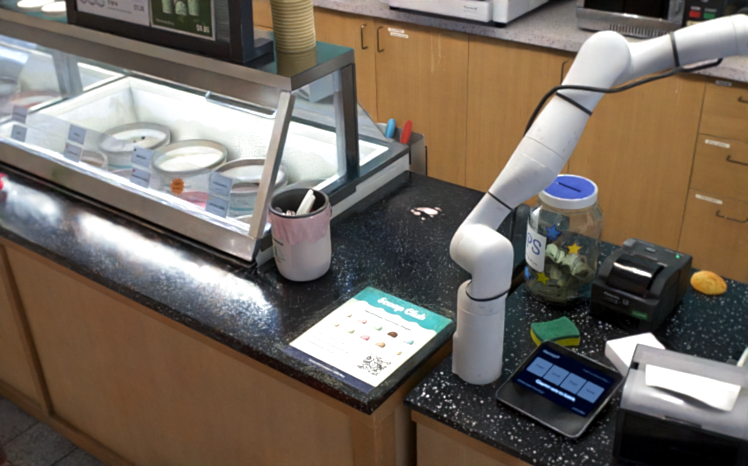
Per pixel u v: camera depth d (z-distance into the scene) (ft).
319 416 6.095
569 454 5.109
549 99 10.958
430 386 5.684
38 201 7.960
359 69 12.675
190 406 7.207
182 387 7.149
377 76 12.524
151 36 7.349
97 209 7.776
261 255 6.859
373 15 11.987
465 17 10.909
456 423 5.382
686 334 6.049
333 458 6.220
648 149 10.426
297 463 6.555
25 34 8.416
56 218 7.661
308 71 6.618
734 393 4.714
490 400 5.543
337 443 6.104
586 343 6.007
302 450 6.430
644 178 10.626
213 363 6.672
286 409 6.319
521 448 5.167
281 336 6.031
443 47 11.601
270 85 6.635
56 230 7.473
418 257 6.853
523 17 11.223
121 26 7.542
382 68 12.402
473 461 5.690
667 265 6.161
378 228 7.275
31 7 8.413
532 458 5.099
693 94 9.797
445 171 12.518
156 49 7.296
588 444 5.173
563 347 5.720
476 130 11.863
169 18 7.171
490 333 5.475
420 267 6.725
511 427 5.324
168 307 6.403
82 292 7.511
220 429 7.063
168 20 7.187
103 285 6.870
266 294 6.490
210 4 6.824
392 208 7.567
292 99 6.606
